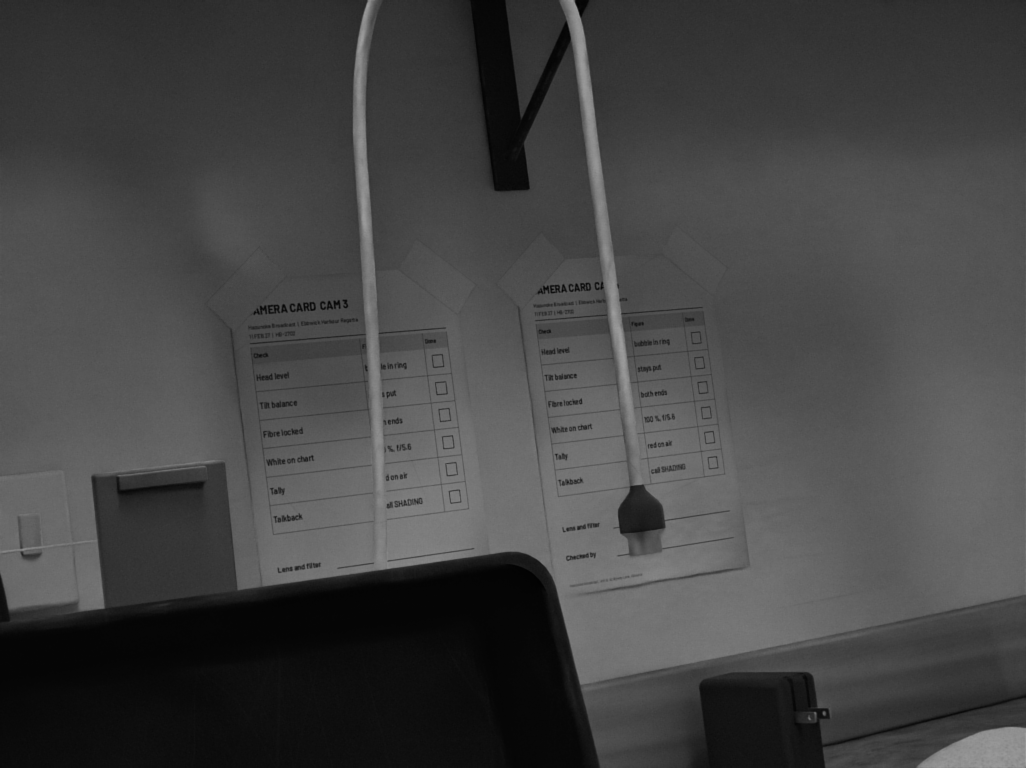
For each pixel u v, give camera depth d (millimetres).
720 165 1232
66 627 455
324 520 1064
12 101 1005
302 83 1092
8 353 988
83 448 1002
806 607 1223
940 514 1288
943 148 1331
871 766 1096
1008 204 1356
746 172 1242
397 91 1122
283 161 1080
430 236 1121
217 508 486
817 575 1230
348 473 1075
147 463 1019
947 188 1328
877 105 1305
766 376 1229
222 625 491
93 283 1016
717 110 1236
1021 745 694
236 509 1041
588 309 1167
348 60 1108
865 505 1257
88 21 1032
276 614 493
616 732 1116
